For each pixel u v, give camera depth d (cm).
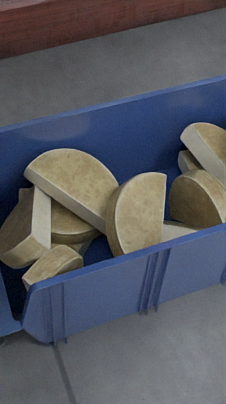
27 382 68.7
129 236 70.2
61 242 75.9
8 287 67.8
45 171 72.8
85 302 66.7
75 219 75.8
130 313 74.5
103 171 76.2
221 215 71.5
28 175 73.6
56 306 64.5
